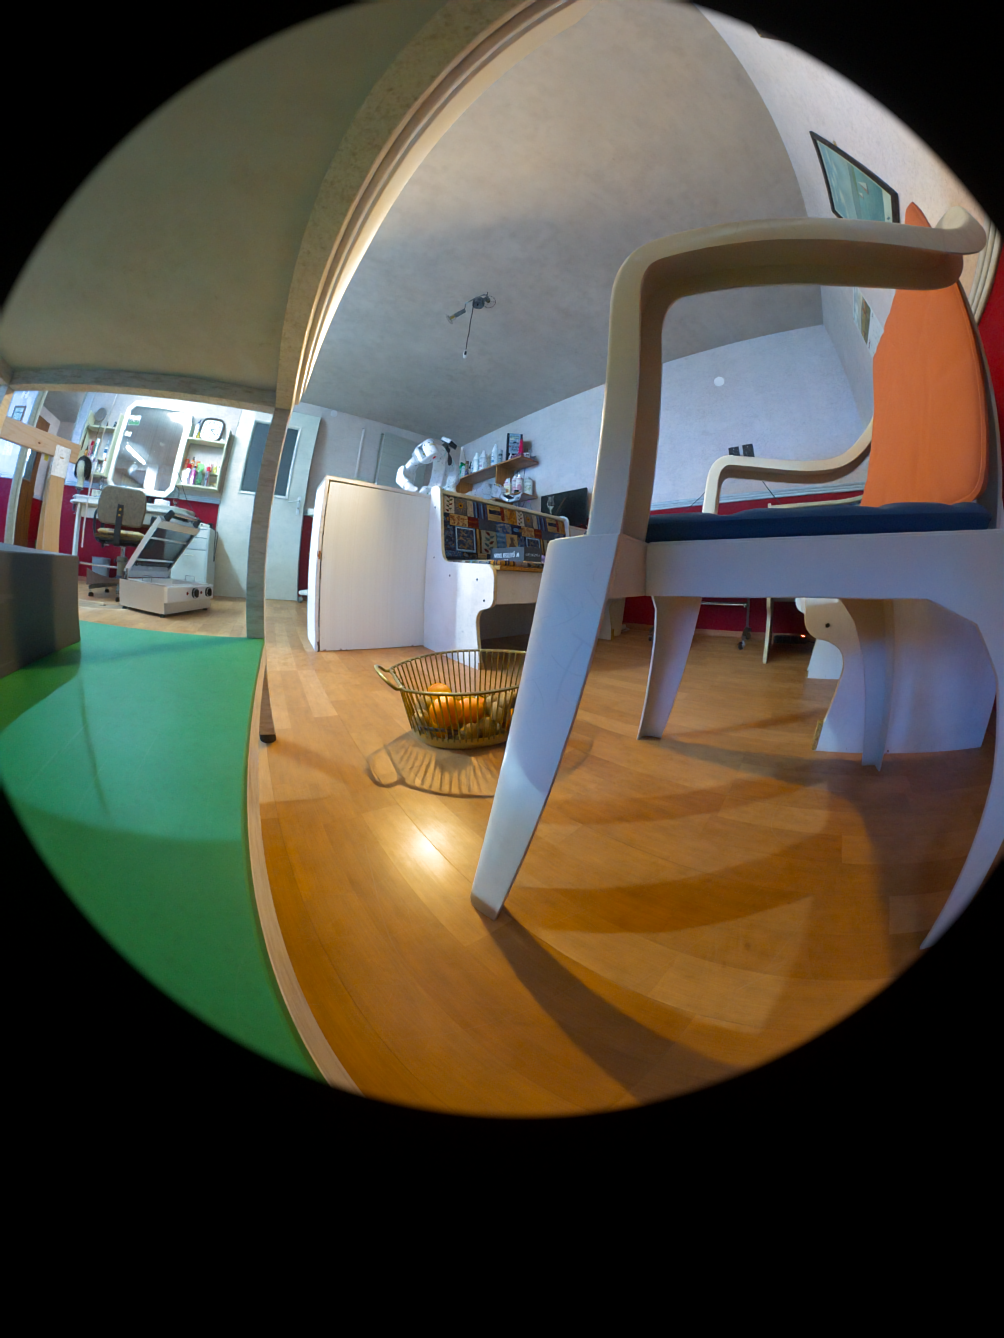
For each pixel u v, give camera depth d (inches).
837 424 51.47
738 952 3.19
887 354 8.50
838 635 16.92
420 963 4.35
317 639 47.05
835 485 52.77
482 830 13.60
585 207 38.92
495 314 74.65
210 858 2.00
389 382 107.31
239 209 4.34
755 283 5.89
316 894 6.37
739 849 9.37
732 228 4.38
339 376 98.84
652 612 88.81
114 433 47.71
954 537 3.04
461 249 51.31
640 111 14.47
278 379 16.02
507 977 4.15
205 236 4.59
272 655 39.44
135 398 55.06
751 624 67.45
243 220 5.00
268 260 7.82
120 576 43.18
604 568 7.60
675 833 12.18
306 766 16.35
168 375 12.44
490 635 73.87
